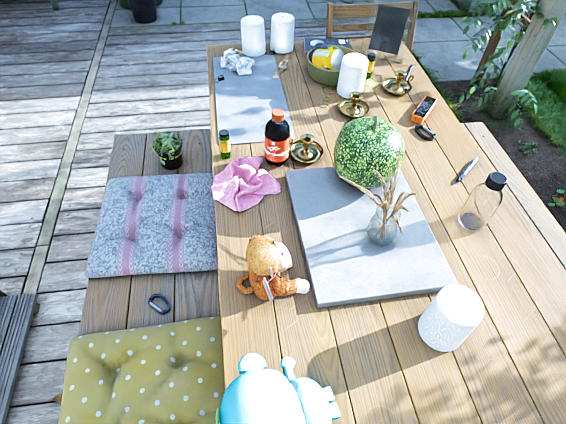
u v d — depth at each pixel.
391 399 0.835
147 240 1.366
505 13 2.608
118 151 1.743
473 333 0.934
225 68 1.645
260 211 1.159
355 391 0.844
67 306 1.750
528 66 2.419
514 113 2.621
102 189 2.205
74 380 1.064
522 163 2.436
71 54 3.120
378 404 0.828
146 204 1.463
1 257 1.903
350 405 0.826
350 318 0.951
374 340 0.917
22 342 1.580
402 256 1.039
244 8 3.725
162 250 1.343
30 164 2.316
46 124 2.556
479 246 1.097
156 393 1.042
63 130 2.521
